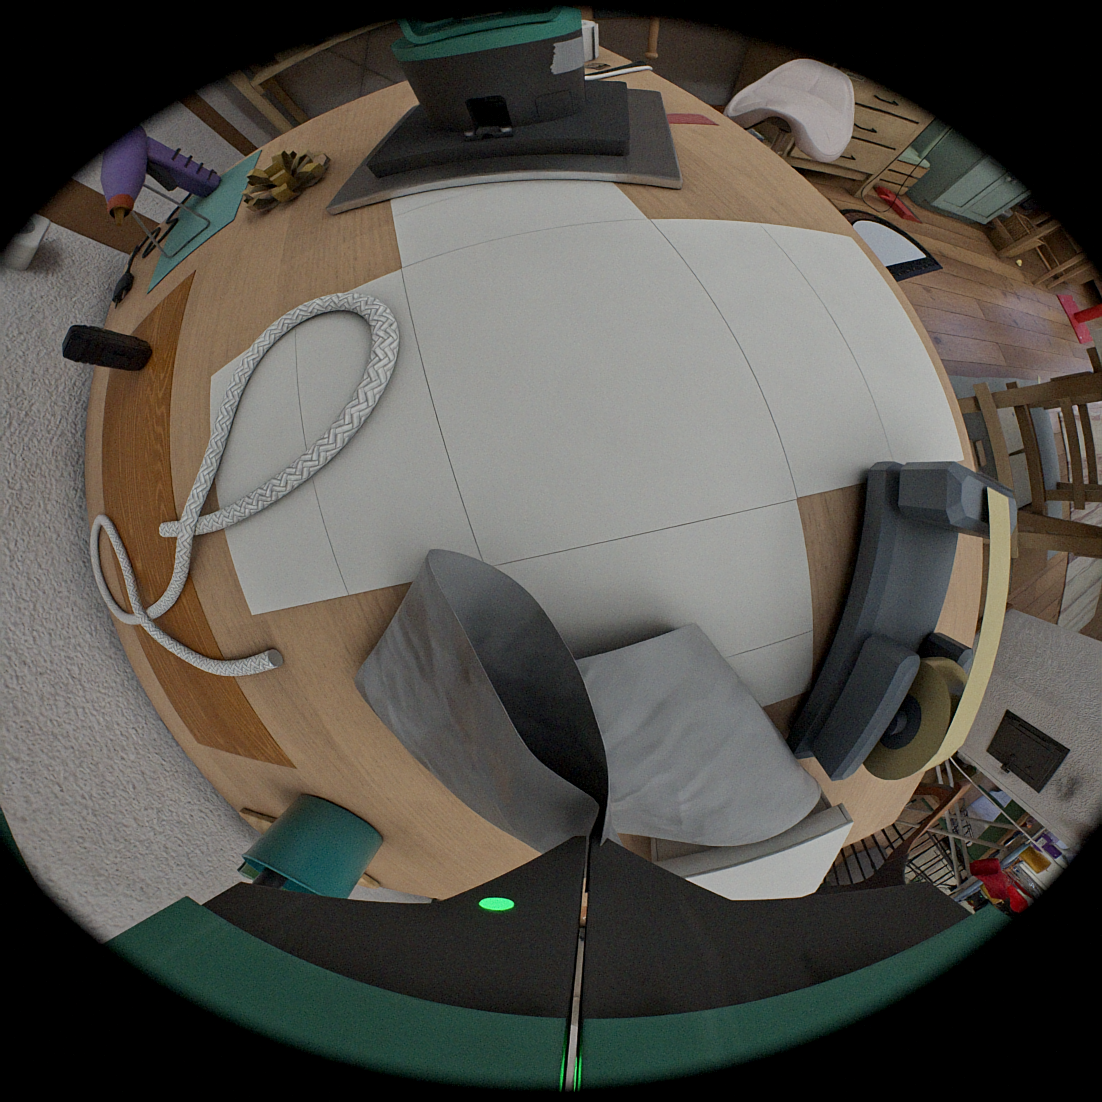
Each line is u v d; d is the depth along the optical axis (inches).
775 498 4.99
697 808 3.98
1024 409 17.54
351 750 6.70
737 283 4.36
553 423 5.16
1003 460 20.73
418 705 4.63
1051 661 14.91
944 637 3.66
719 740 4.05
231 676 6.81
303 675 6.44
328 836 5.91
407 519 5.60
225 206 4.43
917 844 44.54
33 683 3.39
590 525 5.35
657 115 2.75
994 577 2.27
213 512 6.10
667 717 4.12
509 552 5.53
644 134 3.10
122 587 7.23
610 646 5.61
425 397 5.27
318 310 4.87
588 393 5.04
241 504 5.48
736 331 4.58
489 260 4.72
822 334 4.33
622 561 5.39
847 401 4.53
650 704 4.17
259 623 6.37
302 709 6.65
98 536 7.15
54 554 5.66
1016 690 17.29
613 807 4.64
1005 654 23.16
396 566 5.75
